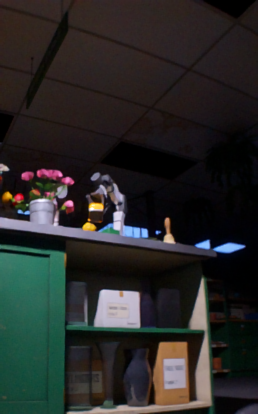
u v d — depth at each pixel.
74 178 5.055
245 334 5.452
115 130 3.931
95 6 2.420
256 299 5.854
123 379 1.667
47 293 1.524
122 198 2.359
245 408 2.107
